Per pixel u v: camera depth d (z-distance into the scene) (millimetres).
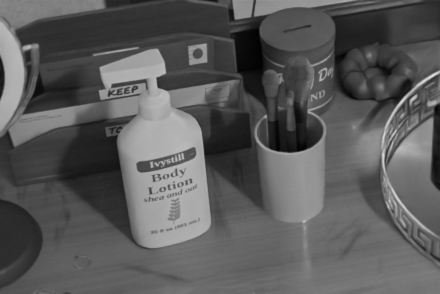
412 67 1383
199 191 1195
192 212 1206
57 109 1241
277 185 1207
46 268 1215
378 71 1417
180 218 1205
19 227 1229
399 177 1267
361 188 1269
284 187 1206
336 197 1262
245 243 1221
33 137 1287
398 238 1210
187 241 1229
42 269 1214
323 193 1241
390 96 1366
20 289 1196
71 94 1287
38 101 1286
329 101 1365
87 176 1316
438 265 1175
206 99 1282
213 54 1288
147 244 1220
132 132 1143
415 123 1331
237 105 1310
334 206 1252
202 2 1330
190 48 1272
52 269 1213
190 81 1303
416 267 1179
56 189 1303
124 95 1300
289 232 1228
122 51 1254
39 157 1288
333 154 1313
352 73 1371
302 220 1238
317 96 1345
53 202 1288
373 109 1365
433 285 1160
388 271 1178
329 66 1333
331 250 1205
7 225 1229
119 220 1260
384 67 1422
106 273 1204
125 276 1199
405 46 1450
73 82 1284
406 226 1212
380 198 1256
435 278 1166
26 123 1254
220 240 1227
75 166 1305
